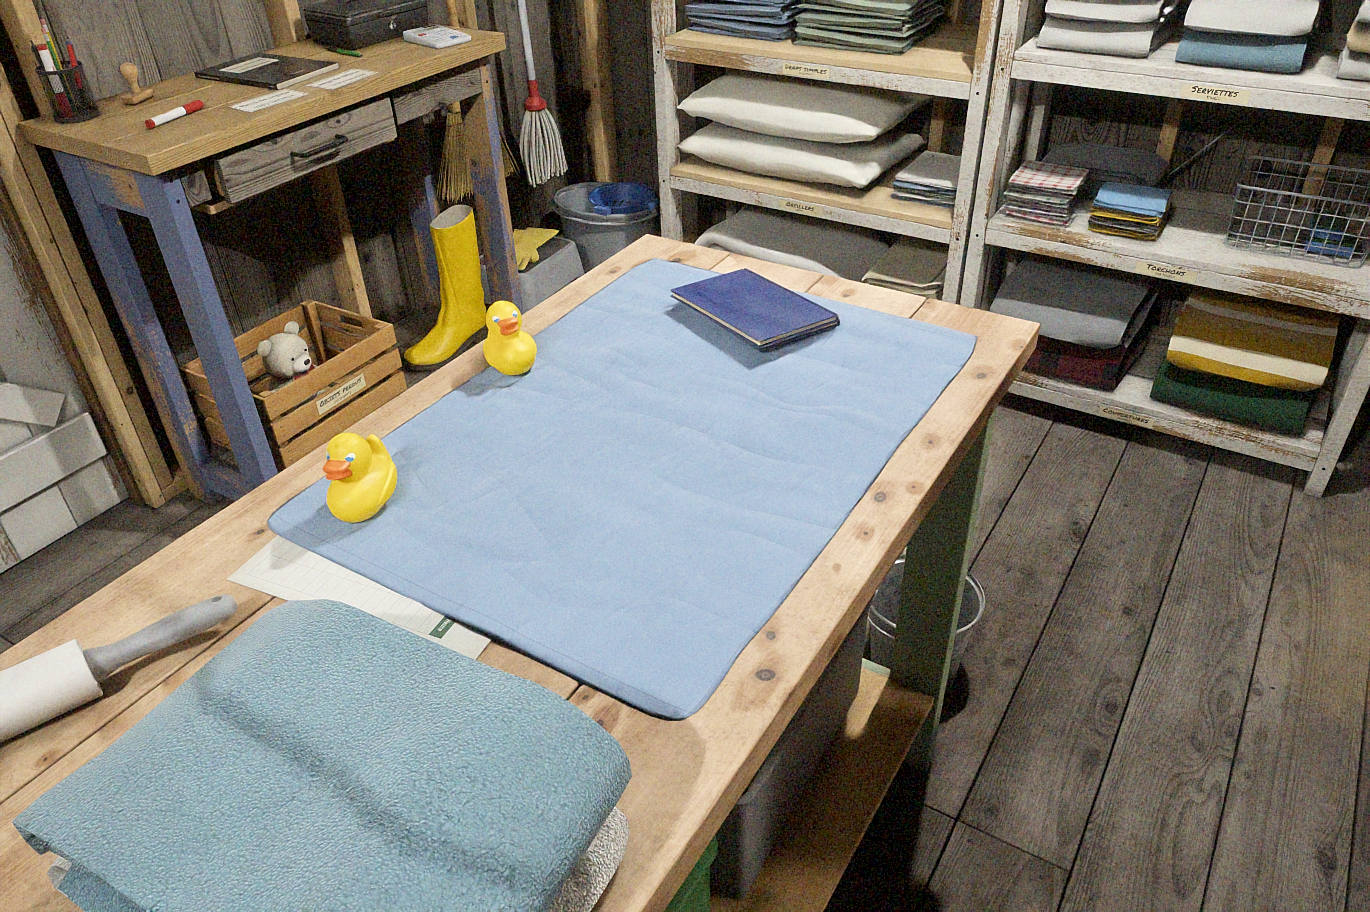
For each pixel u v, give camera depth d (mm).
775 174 2769
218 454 2418
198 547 990
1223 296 2514
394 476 1023
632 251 1524
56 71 1894
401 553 967
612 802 643
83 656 815
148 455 2422
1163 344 2736
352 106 2269
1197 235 2356
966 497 1426
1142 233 2344
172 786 618
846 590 911
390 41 2404
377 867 554
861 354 1249
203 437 2481
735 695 816
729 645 859
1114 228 2373
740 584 919
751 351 1264
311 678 688
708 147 2832
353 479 984
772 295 1329
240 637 754
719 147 2813
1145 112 2639
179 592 937
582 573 937
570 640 869
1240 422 2424
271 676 688
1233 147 2571
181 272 1979
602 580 930
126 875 569
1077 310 2522
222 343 2059
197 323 2050
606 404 1174
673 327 1321
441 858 567
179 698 696
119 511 2477
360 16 2326
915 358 1237
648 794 742
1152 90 2118
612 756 647
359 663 697
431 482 1058
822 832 1471
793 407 1154
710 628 875
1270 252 2269
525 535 984
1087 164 2515
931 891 1601
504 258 2751
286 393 2265
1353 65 1958
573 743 636
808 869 1424
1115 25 2164
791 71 2531
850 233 3008
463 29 2480
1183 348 2403
